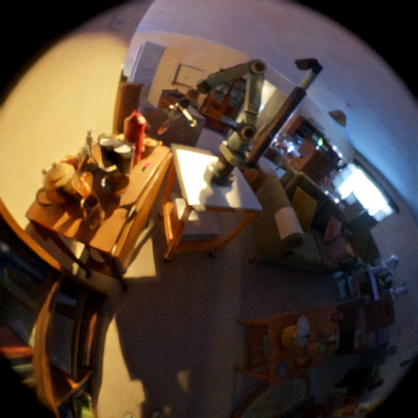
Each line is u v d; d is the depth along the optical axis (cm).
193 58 183.8
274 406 54.3
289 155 355.3
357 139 206.5
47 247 39.3
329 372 86.8
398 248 150.7
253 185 168.5
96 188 37.7
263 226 128.8
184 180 61.0
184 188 59.6
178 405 45.4
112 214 36.2
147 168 52.6
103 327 60.9
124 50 22.6
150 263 99.7
